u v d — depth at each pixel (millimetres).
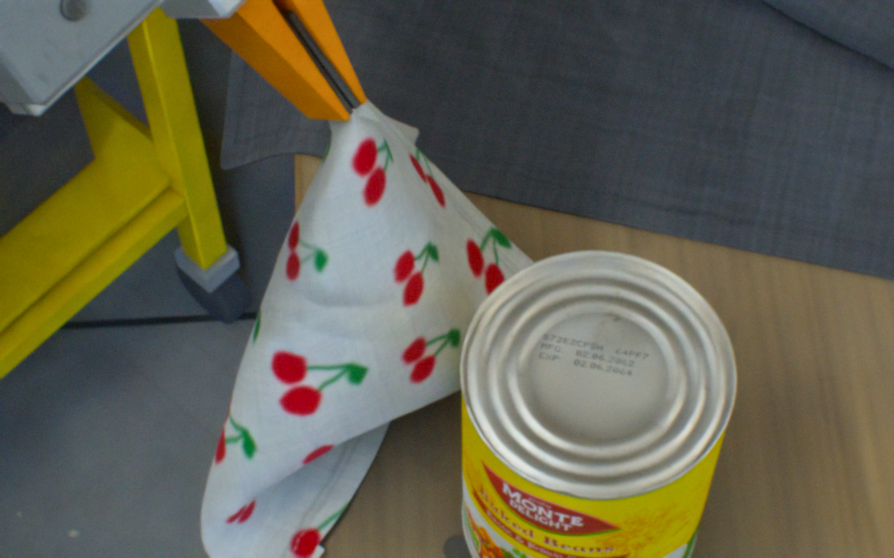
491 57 691
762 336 633
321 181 514
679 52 690
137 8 441
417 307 552
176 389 1584
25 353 1394
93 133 1450
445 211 572
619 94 682
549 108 679
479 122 676
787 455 611
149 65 1294
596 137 672
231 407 576
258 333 556
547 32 695
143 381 1588
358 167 506
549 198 660
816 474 607
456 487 607
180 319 1617
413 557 595
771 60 688
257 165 1695
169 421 1569
